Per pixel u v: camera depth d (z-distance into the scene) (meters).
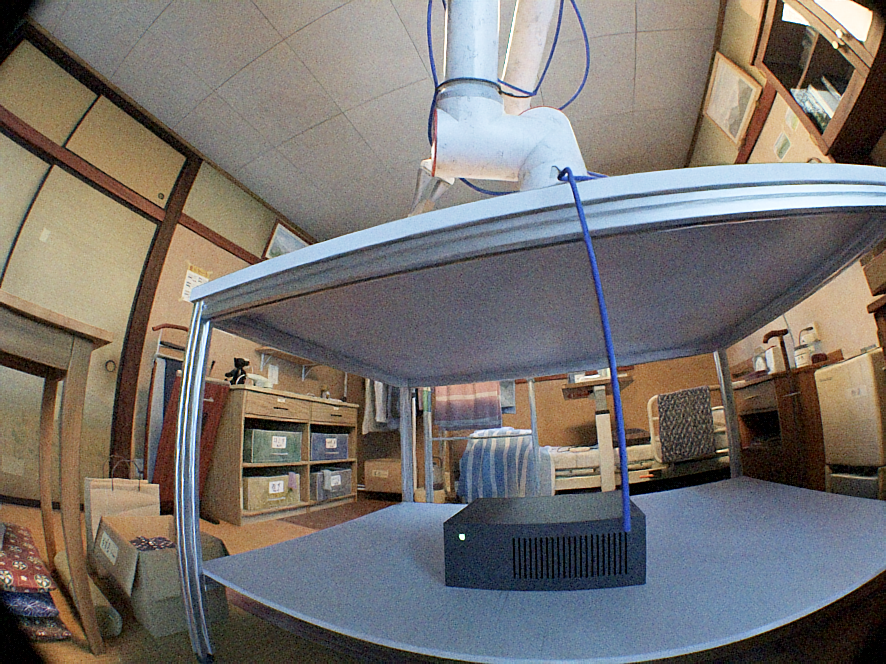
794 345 1.180
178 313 1.757
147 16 0.873
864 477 0.506
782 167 0.312
